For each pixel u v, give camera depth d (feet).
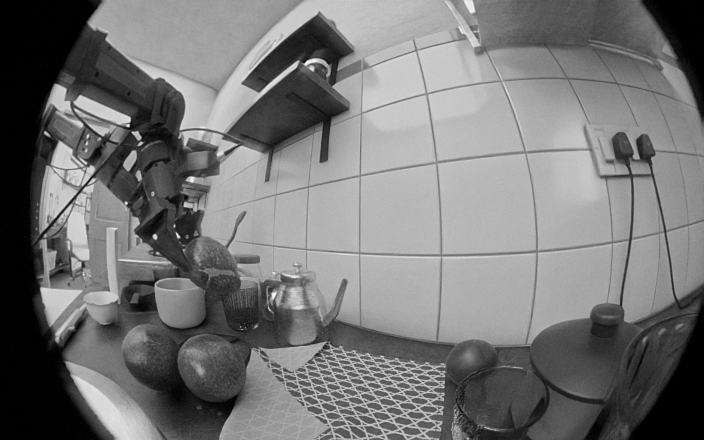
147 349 0.186
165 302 0.565
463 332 0.796
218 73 5.394
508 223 0.768
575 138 0.582
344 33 1.637
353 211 1.219
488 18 0.576
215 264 0.610
